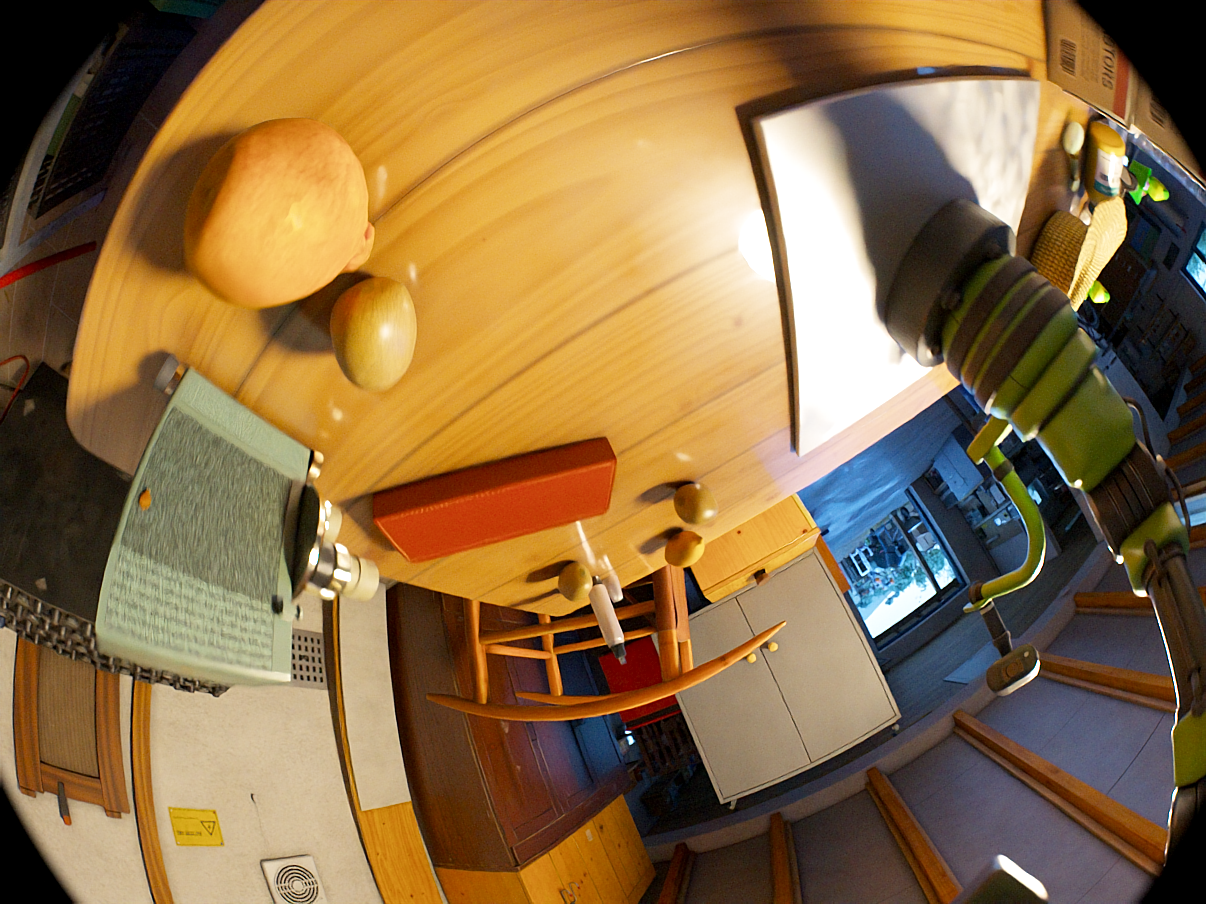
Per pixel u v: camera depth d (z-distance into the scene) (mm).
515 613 2264
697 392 295
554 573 493
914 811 1101
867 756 1784
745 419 352
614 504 397
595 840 1526
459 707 758
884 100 101
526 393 236
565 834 1390
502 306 181
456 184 121
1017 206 166
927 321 219
